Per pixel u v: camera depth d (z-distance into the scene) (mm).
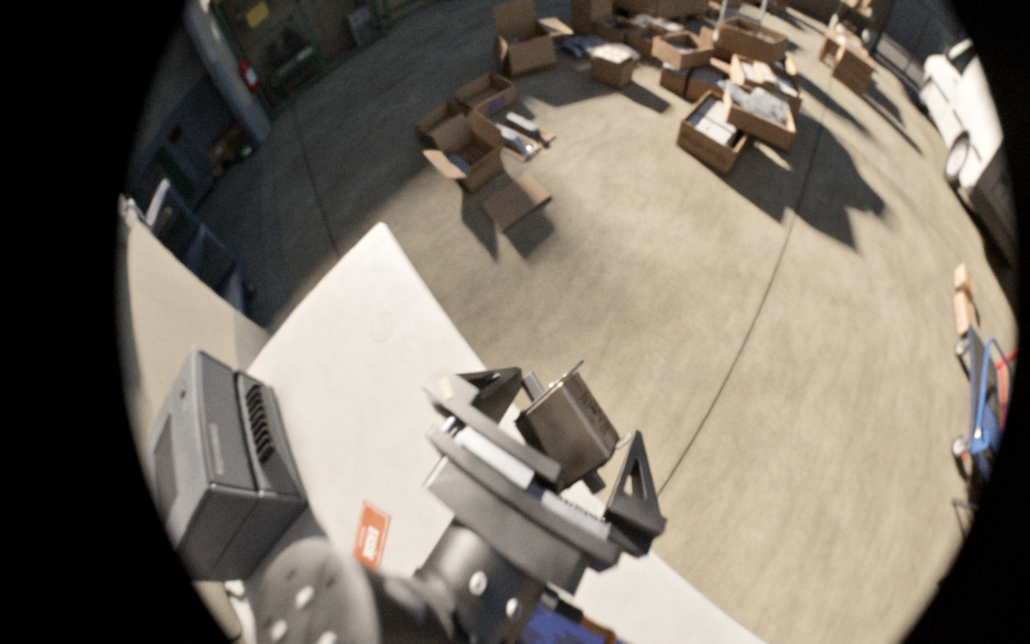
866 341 1087
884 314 1140
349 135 2103
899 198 1577
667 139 1778
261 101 2475
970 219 1509
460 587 88
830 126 1979
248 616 175
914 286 1199
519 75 2247
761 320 1191
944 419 789
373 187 1720
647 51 2316
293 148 2197
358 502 312
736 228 1432
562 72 2253
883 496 737
